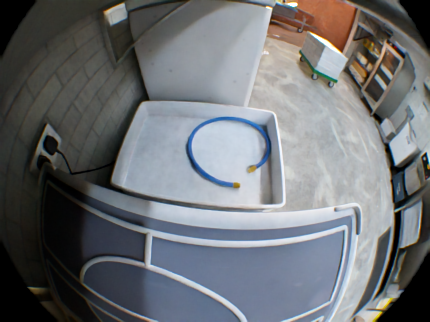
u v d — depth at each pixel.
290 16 2.526
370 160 0.961
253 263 0.123
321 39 1.180
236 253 0.130
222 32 0.398
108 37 0.325
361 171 0.894
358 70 1.591
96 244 0.112
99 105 0.454
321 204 0.769
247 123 0.671
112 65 0.453
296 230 0.141
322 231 0.137
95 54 0.325
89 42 0.260
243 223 0.143
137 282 0.098
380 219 0.623
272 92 1.232
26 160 0.104
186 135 0.642
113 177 0.445
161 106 0.636
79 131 0.360
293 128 1.046
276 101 1.175
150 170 0.557
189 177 0.555
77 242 0.103
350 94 1.534
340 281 0.085
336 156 0.953
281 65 1.539
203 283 0.110
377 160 0.970
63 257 0.074
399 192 0.575
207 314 0.084
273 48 1.831
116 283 0.089
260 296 0.099
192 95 0.681
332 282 0.090
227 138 0.645
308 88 1.355
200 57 0.499
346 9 1.129
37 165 0.140
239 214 0.148
